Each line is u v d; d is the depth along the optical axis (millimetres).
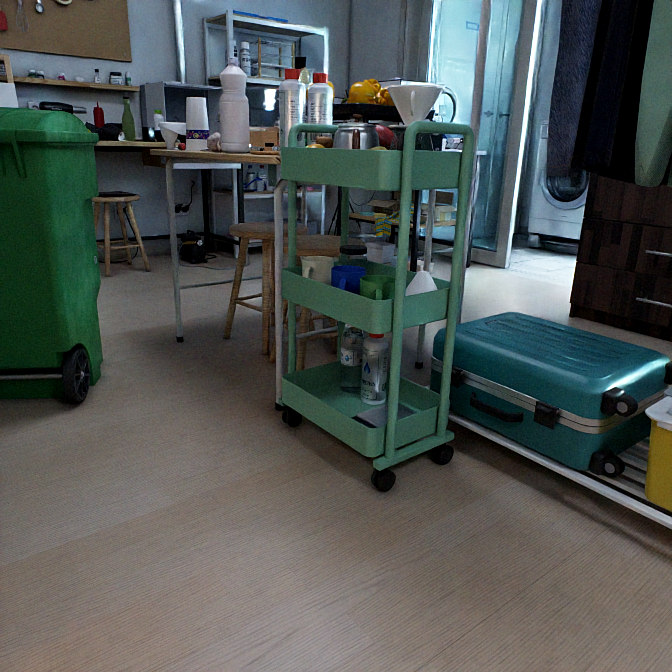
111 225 3650
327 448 1476
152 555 1079
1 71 3011
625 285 2445
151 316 2537
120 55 3404
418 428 1340
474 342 1394
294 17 4044
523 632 930
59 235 1522
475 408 1404
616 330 2516
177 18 3493
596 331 2495
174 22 3509
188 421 1598
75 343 1637
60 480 1307
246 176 3938
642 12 982
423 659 876
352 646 895
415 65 4031
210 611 955
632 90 1021
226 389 1811
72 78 3297
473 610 971
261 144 1851
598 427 1175
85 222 1838
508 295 3068
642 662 881
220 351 2137
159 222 3838
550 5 4674
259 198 4257
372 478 1297
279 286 1559
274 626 928
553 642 912
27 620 927
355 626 933
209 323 2462
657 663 880
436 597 997
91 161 1815
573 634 928
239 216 3557
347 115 1651
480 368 1369
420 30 3965
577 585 1033
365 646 896
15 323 1539
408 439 1328
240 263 2174
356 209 4659
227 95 1612
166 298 2832
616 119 989
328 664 863
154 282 3142
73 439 1486
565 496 1298
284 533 1150
